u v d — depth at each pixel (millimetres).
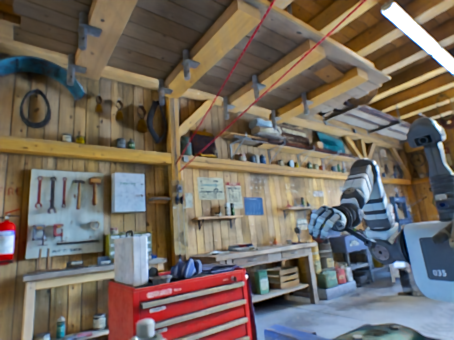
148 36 2036
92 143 3369
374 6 3525
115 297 1601
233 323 1643
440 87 5393
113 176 3334
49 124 3135
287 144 4986
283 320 3441
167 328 1441
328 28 3495
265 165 4889
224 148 4600
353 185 810
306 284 4118
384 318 3187
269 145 4949
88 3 1713
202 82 2713
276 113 3475
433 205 8226
